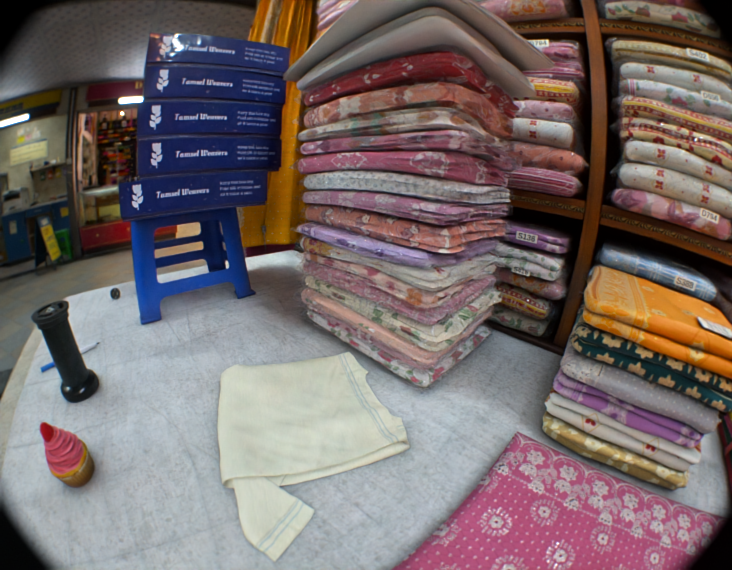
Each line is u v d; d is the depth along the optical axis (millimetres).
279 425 313
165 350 441
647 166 297
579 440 255
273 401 356
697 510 97
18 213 2136
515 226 542
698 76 162
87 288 1789
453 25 217
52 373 294
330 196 452
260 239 1105
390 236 393
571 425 278
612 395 232
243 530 182
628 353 217
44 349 340
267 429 303
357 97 366
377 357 459
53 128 2437
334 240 456
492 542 168
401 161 323
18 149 1993
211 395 360
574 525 161
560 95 391
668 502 133
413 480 260
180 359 425
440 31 227
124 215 373
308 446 290
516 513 192
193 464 245
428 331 379
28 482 109
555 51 356
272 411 339
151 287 513
